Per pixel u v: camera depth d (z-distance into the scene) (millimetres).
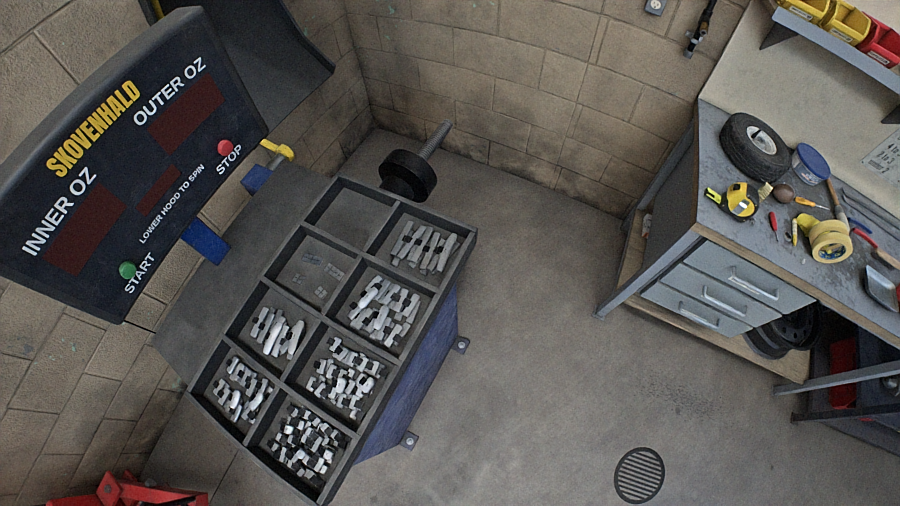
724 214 718
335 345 595
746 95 822
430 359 1053
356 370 588
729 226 701
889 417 727
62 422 720
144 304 1015
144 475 1115
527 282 1572
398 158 895
